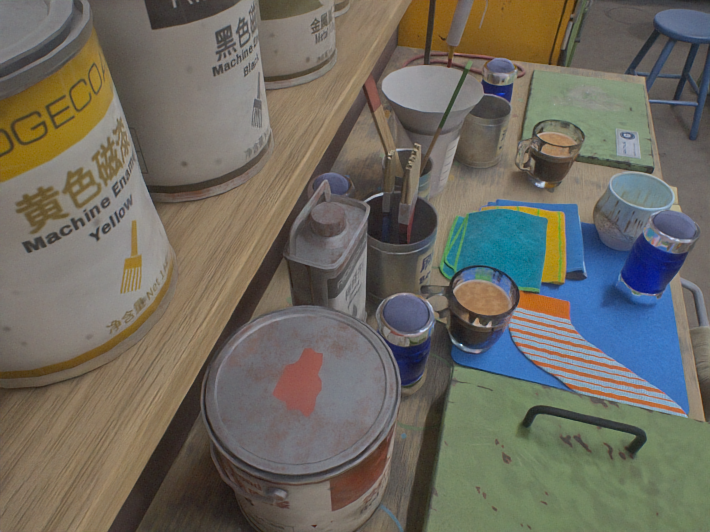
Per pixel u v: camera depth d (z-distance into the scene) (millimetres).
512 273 725
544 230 755
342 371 446
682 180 2200
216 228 288
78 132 174
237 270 267
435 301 714
